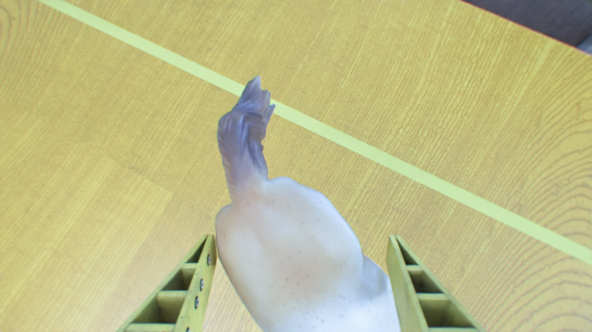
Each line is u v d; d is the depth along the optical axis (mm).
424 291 136
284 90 451
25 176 433
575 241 397
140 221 416
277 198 146
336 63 458
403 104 442
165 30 476
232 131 164
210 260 150
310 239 136
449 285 390
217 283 397
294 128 438
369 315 141
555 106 436
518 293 386
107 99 454
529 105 437
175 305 128
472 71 450
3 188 430
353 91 448
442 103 441
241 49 466
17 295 400
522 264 393
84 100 455
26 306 397
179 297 126
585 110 434
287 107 445
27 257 410
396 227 406
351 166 425
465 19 468
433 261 397
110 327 389
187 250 407
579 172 416
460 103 440
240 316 388
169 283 132
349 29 469
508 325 379
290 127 439
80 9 488
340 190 418
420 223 407
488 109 437
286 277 134
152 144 438
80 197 425
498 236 401
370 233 406
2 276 405
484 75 448
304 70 457
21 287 402
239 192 148
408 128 434
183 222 414
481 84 445
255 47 466
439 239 402
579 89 440
